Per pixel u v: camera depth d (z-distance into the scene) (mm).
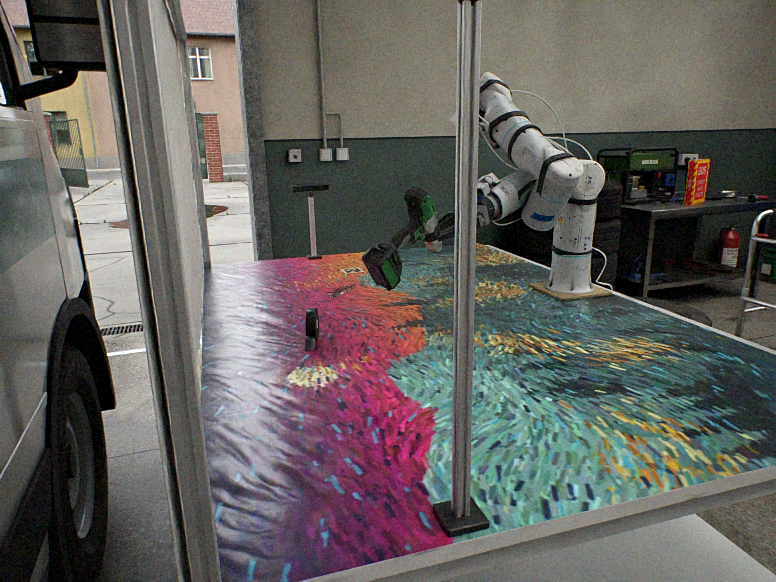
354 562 701
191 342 564
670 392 1139
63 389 1451
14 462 987
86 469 1783
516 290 1904
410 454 936
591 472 876
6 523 930
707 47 4371
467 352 702
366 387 1190
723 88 4523
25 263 1193
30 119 1370
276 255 3630
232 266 2357
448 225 1504
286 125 3452
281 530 761
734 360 1290
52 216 1478
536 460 911
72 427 1767
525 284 1977
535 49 3887
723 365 1264
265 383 1220
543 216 1521
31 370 1151
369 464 910
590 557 1387
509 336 1472
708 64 4415
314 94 3463
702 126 4546
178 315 553
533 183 1511
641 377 1211
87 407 1777
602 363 1288
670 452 927
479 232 4093
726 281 4751
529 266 2245
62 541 1201
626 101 4243
